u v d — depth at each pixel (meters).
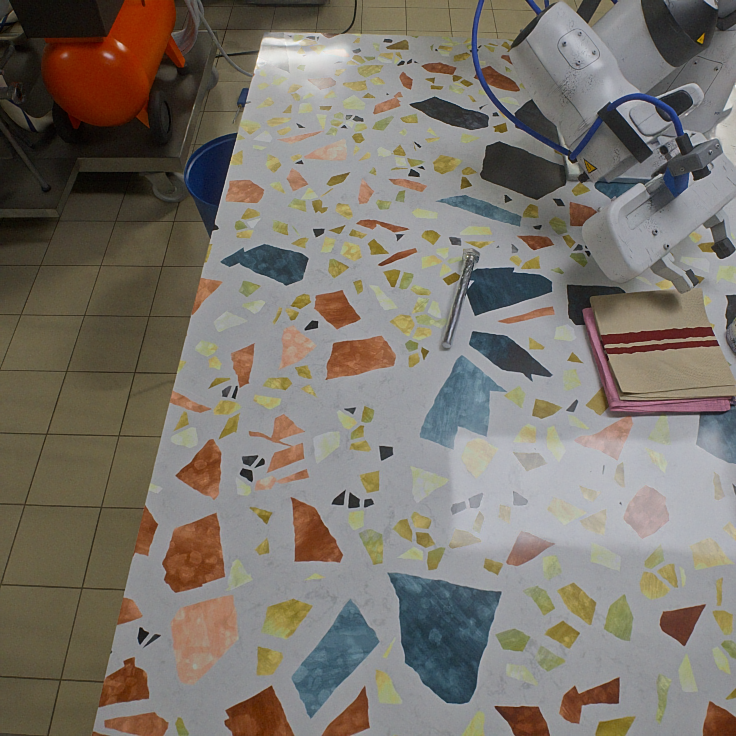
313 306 0.684
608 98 0.613
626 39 0.641
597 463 0.586
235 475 0.579
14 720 1.177
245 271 0.711
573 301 0.689
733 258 0.725
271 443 0.596
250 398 0.622
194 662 0.492
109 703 0.476
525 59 0.637
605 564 0.535
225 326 0.670
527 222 0.754
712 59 0.749
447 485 0.574
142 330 1.678
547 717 0.472
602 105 0.614
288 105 0.876
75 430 1.516
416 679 0.487
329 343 0.658
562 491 0.571
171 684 0.484
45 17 1.404
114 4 1.482
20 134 1.717
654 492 0.570
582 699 0.478
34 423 1.526
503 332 0.666
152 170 1.793
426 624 0.509
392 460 0.587
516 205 0.770
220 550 0.541
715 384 0.617
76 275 1.782
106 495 1.428
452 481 0.576
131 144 1.786
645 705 0.476
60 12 1.395
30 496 1.425
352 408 0.617
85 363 1.621
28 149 1.759
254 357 0.648
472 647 0.499
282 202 0.771
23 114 1.658
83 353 1.637
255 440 0.598
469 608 0.516
